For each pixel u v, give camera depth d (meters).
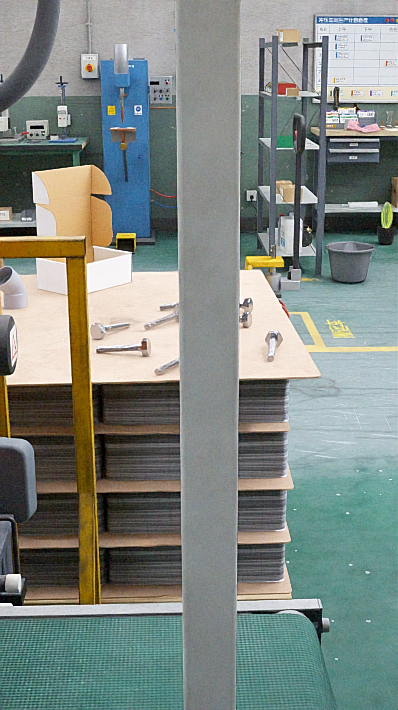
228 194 0.479
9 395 2.415
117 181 7.909
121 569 2.572
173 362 2.356
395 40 8.065
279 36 6.905
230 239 0.486
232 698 0.572
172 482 2.482
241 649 1.170
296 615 1.244
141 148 7.833
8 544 1.929
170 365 2.347
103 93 7.688
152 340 2.614
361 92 8.183
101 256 3.342
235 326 0.500
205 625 0.555
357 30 8.031
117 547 2.552
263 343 2.582
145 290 3.168
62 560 2.558
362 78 8.154
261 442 2.471
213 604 0.551
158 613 1.257
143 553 2.559
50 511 2.515
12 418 2.430
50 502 2.506
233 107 0.466
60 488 2.449
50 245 1.958
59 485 2.466
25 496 1.946
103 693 1.089
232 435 0.519
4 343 1.312
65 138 7.823
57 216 3.200
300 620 1.234
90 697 1.082
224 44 0.457
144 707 1.065
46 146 7.527
